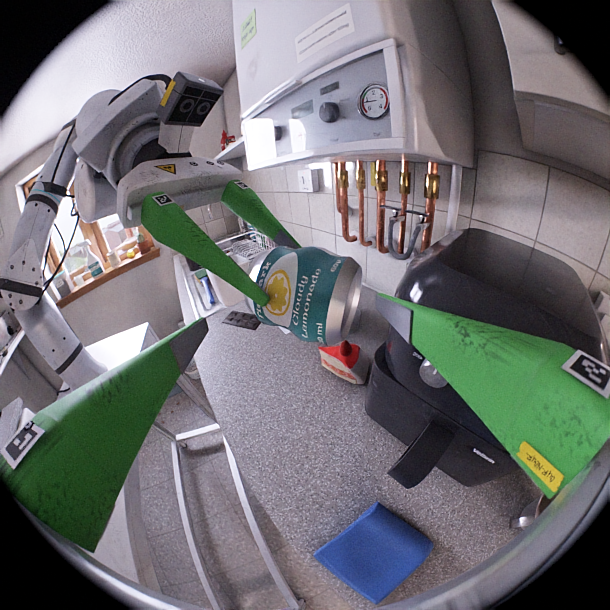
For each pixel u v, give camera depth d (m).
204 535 0.557
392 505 0.209
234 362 0.491
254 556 0.496
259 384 0.434
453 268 0.163
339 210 0.613
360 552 0.147
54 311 0.270
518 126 0.173
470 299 0.140
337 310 0.121
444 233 0.418
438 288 0.160
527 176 0.209
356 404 0.375
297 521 0.204
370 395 0.297
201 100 0.105
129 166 0.123
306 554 0.156
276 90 0.236
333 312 0.121
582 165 0.098
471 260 0.174
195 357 0.510
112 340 0.545
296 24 0.128
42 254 0.207
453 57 0.132
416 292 0.178
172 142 0.122
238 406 0.389
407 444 0.266
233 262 0.124
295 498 0.237
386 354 0.254
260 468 0.282
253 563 0.460
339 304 0.121
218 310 0.678
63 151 0.170
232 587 0.313
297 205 0.857
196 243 0.116
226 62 0.605
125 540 0.098
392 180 0.465
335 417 0.358
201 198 0.159
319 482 0.259
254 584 0.350
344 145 0.207
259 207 0.179
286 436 0.333
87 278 0.971
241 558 0.477
